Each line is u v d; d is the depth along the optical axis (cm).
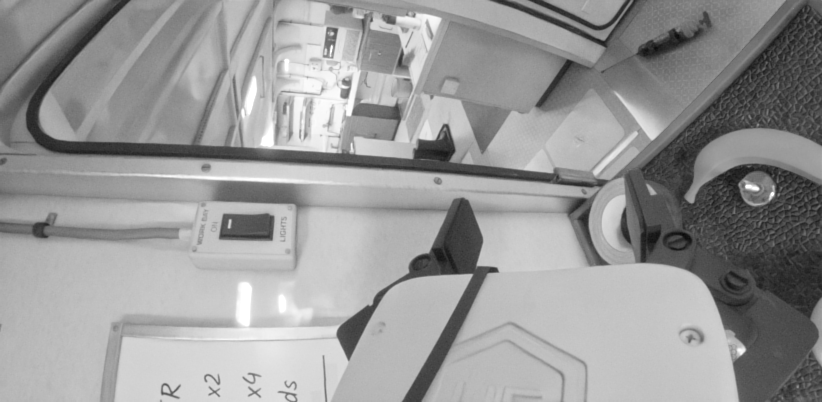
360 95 467.0
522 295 7.9
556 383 5.6
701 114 31.3
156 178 28.8
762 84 23.5
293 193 35.5
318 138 528.3
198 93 119.7
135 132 68.9
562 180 48.8
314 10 345.7
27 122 28.7
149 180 28.8
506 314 7.6
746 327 6.0
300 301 31.5
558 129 179.1
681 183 34.0
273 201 36.1
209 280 29.4
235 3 153.0
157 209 31.4
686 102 104.5
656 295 6.0
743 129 24.7
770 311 5.5
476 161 271.5
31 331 19.1
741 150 24.2
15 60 28.0
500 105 187.6
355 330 12.6
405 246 39.3
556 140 180.8
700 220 31.3
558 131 179.1
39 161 23.8
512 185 44.6
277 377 25.9
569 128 170.6
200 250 27.5
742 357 5.2
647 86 121.7
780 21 19.7
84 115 43.6
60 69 35.3
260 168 33.4
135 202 30.7
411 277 12.8
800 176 20.3
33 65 31.0
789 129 21.2
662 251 8.2
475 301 8.4
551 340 6.4
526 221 48.5
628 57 130.1
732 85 26.9
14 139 27.3
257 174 32.8
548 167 187.4
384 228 39.9
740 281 6.4
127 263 26.9
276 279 32.0
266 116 347.9
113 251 26.9
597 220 42.1
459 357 7.1
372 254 37.3
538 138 196.7
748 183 21.6
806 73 18.8
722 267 7.2
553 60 162.8
